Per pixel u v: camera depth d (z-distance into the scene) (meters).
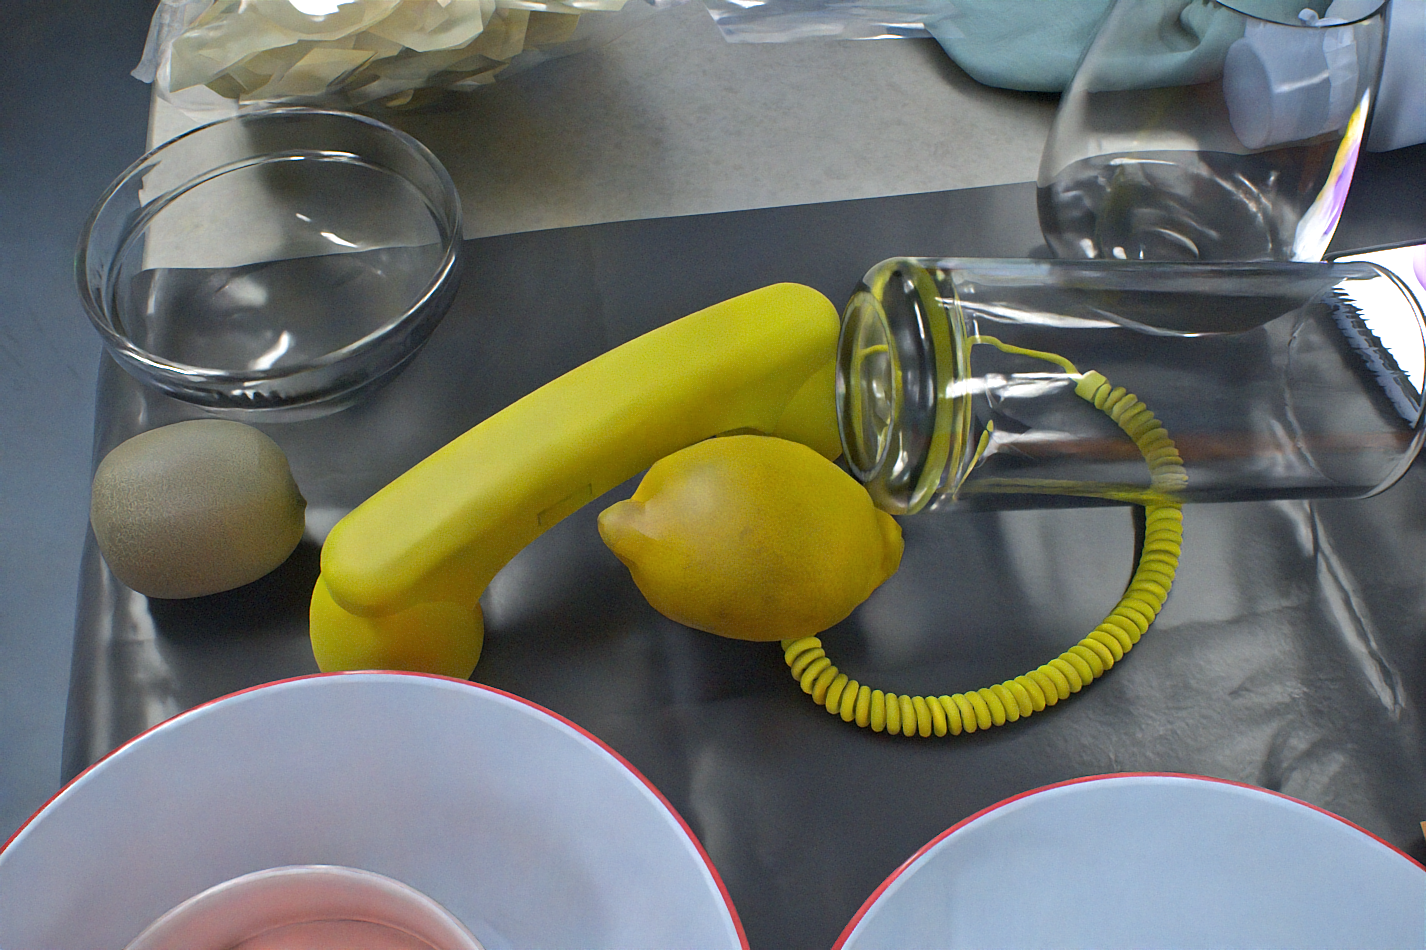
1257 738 0.335
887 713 0.326
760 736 0.331
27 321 1.590
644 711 0.334
